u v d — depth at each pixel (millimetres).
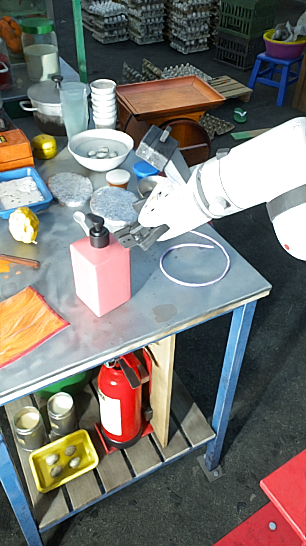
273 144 491
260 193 522
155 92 2408
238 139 3055
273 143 491
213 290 872
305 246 501
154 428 1244
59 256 947
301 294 1988
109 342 778
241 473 1416
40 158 1246
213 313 850
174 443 1232
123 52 4407
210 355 1742
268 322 1868
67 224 1030
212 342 1788
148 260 938
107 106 1250
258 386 1643
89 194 1100
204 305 843
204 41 4370
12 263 930
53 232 1008
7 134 1170
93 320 815
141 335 789
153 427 1250
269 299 1965
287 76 3362
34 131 1377
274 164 491
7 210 1018
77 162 1241
